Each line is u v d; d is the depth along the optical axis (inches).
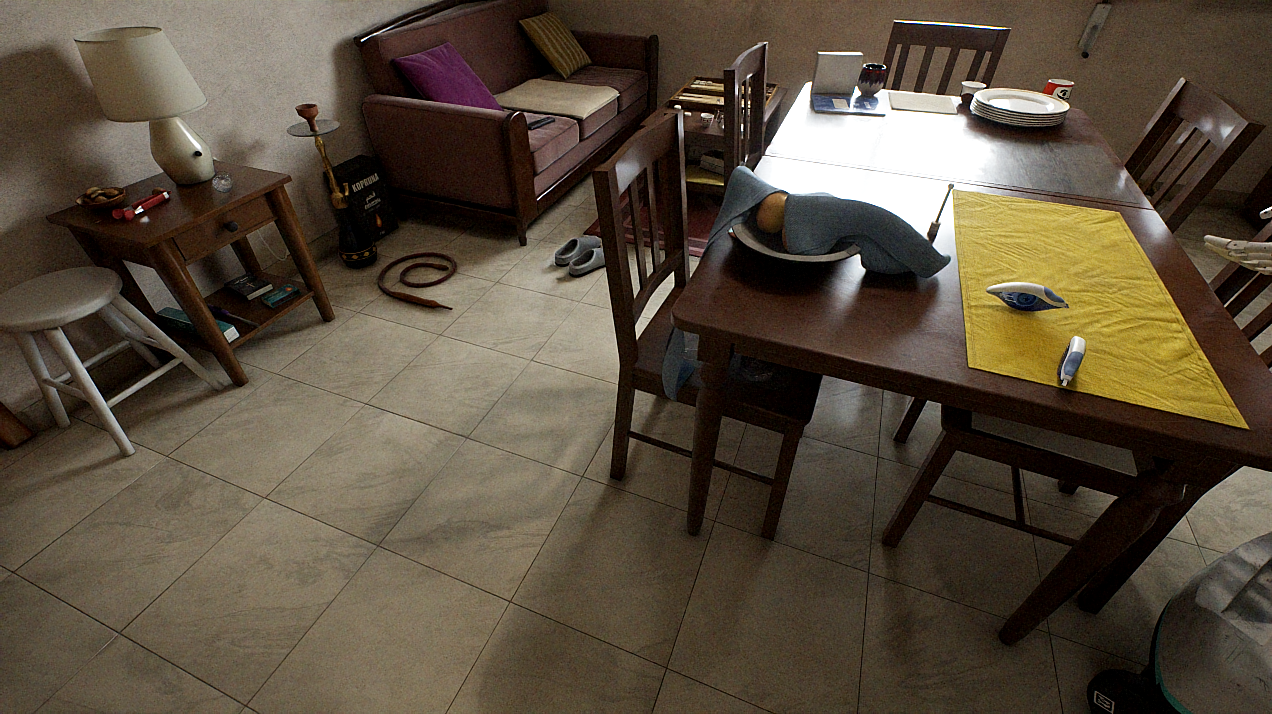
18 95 60.22
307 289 82.66
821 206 37.93
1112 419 30.13
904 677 47.75
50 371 68.58
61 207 65.79
